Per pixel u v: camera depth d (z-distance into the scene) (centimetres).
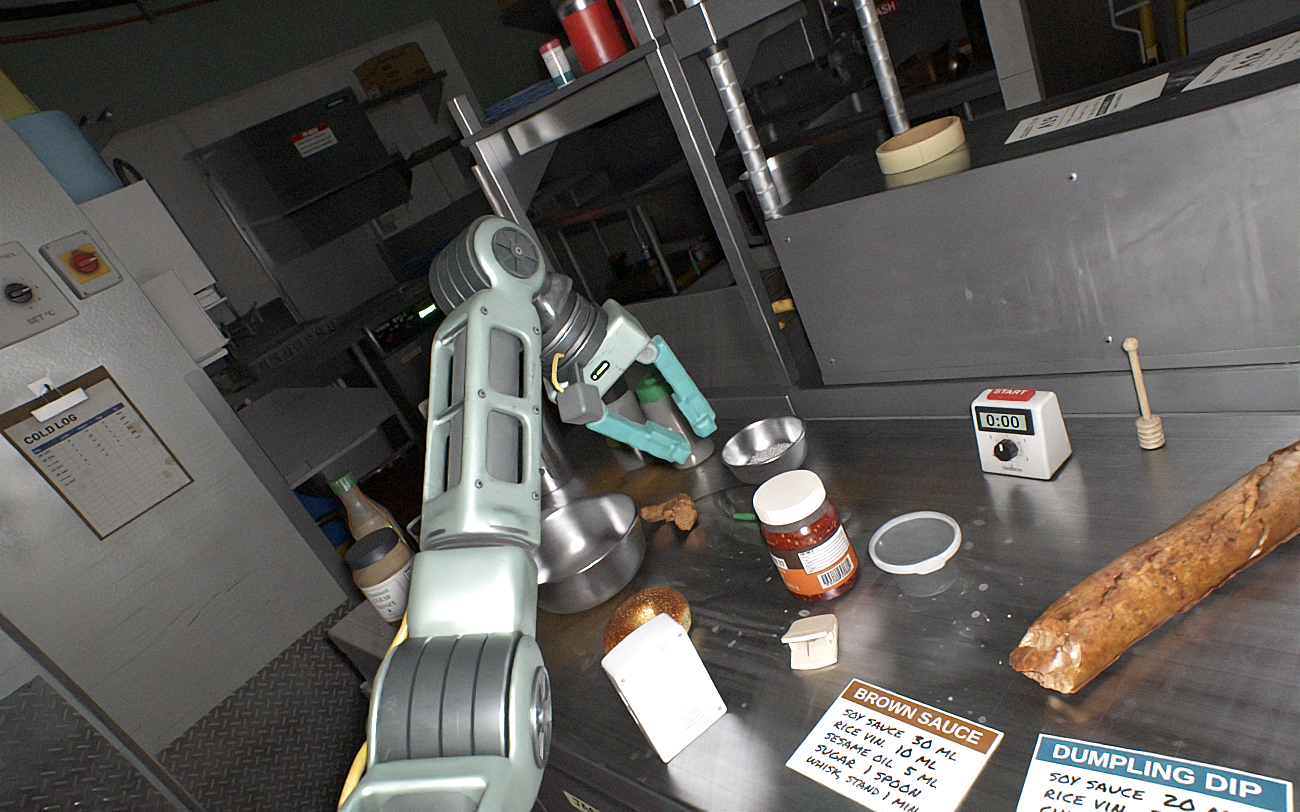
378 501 448.3
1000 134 86.0
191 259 216.4
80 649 185.1
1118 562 60.7
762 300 112.6
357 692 227.0
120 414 186.4
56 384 181.1
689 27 92.7
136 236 208.2
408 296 442.7
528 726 43.6
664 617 68.4
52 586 181.5
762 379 121.7
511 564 48.4
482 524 49.4
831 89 374.8
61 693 180.5
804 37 122.2
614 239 530.9
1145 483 73.0
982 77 266.7
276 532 212.1
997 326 87.6
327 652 221.3
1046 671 57.3
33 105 230.2
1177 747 51.8
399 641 49.8
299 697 216.7
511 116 121.1
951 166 83.7
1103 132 72.0
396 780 39.6
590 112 121.8
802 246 97.4
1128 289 77.0
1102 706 56.3
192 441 198.8
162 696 195.8
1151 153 69.5
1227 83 68.8
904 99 287.5
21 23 387.3
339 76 477.7
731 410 125.0
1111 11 254.8
